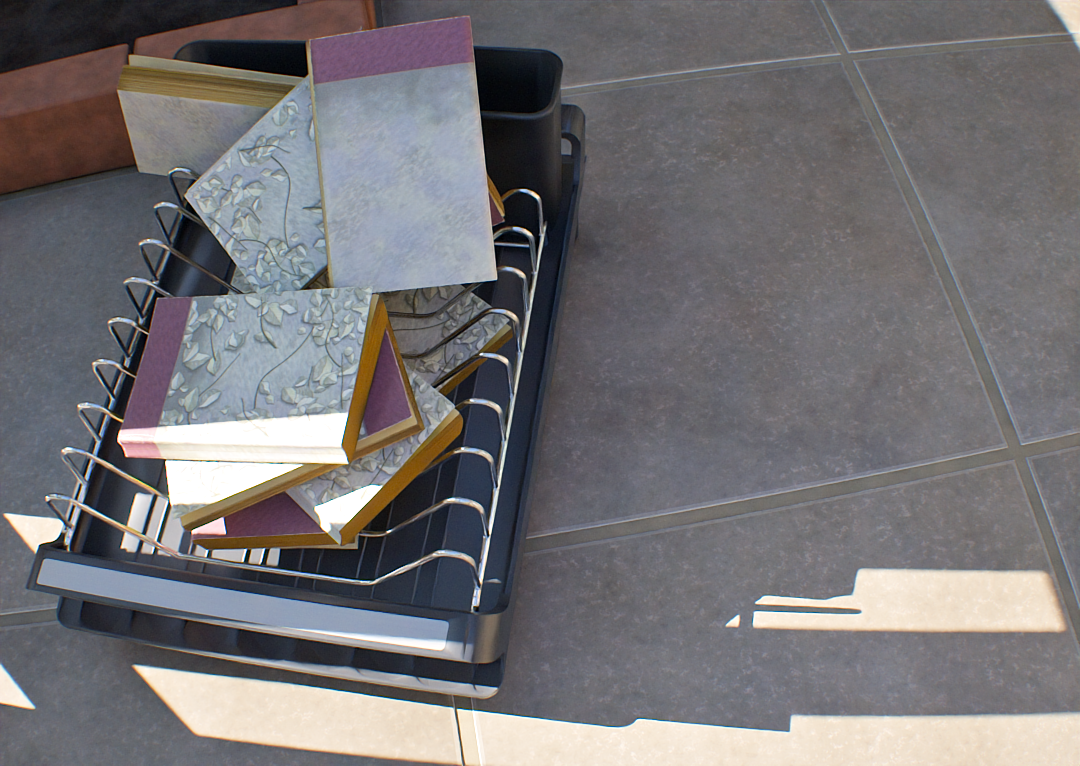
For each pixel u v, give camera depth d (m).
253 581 0.754
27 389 0.981
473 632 0.721
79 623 0.806
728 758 0.781
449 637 0.720
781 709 0.797
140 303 1.022
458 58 0.749
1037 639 0.807
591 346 0.969
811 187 1.046
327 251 0.779
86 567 0.758
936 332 0.956
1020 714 0.778
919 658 0.808
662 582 0.855
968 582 0.836
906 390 0.928
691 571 0.858
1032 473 0.881
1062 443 0.894
